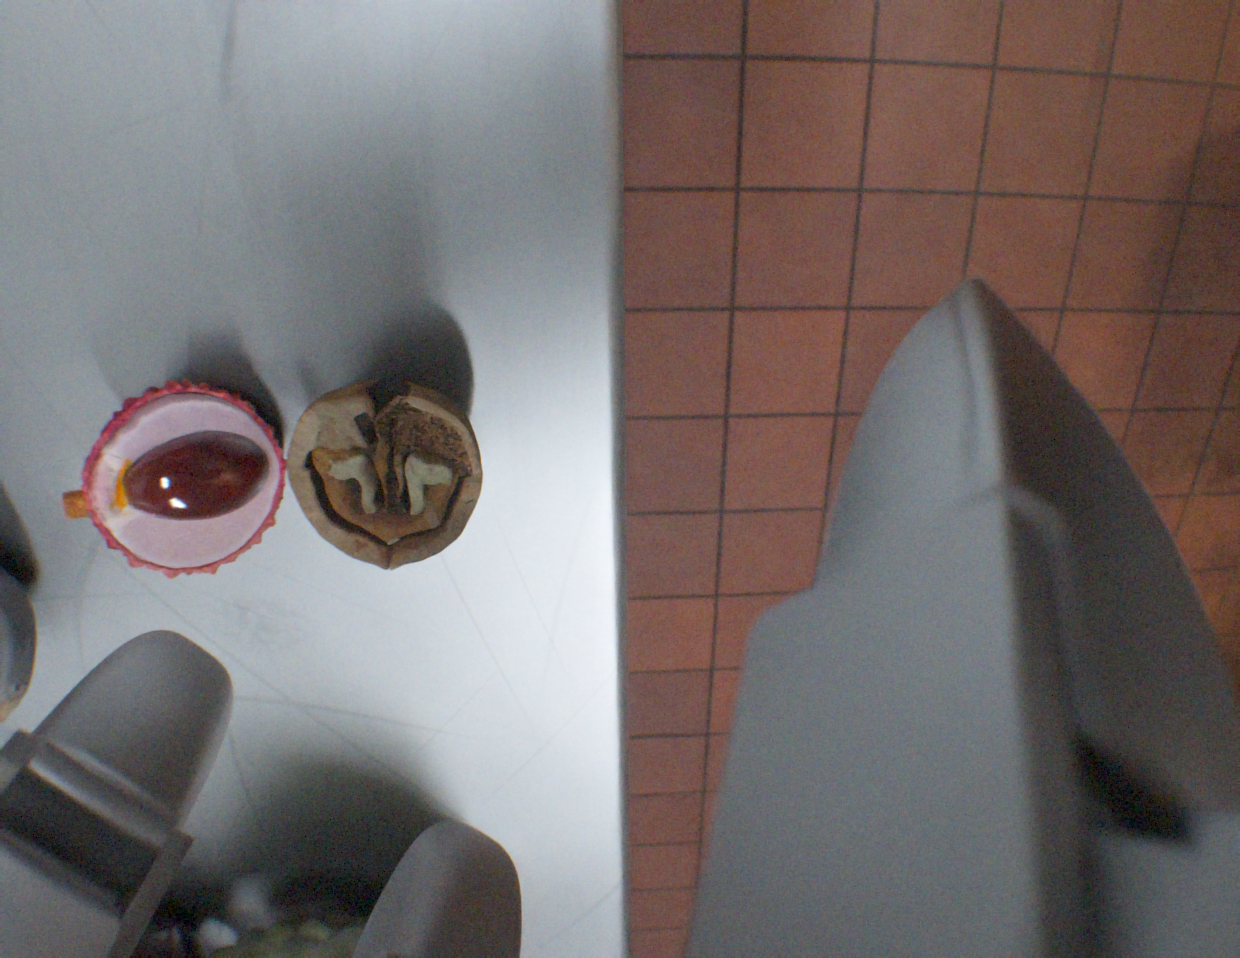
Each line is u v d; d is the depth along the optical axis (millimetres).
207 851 234
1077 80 972
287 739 212
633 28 930
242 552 163
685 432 1188
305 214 148
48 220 145
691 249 1062
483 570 188
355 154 144
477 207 150
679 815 1590
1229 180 1038
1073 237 1072
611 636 199
